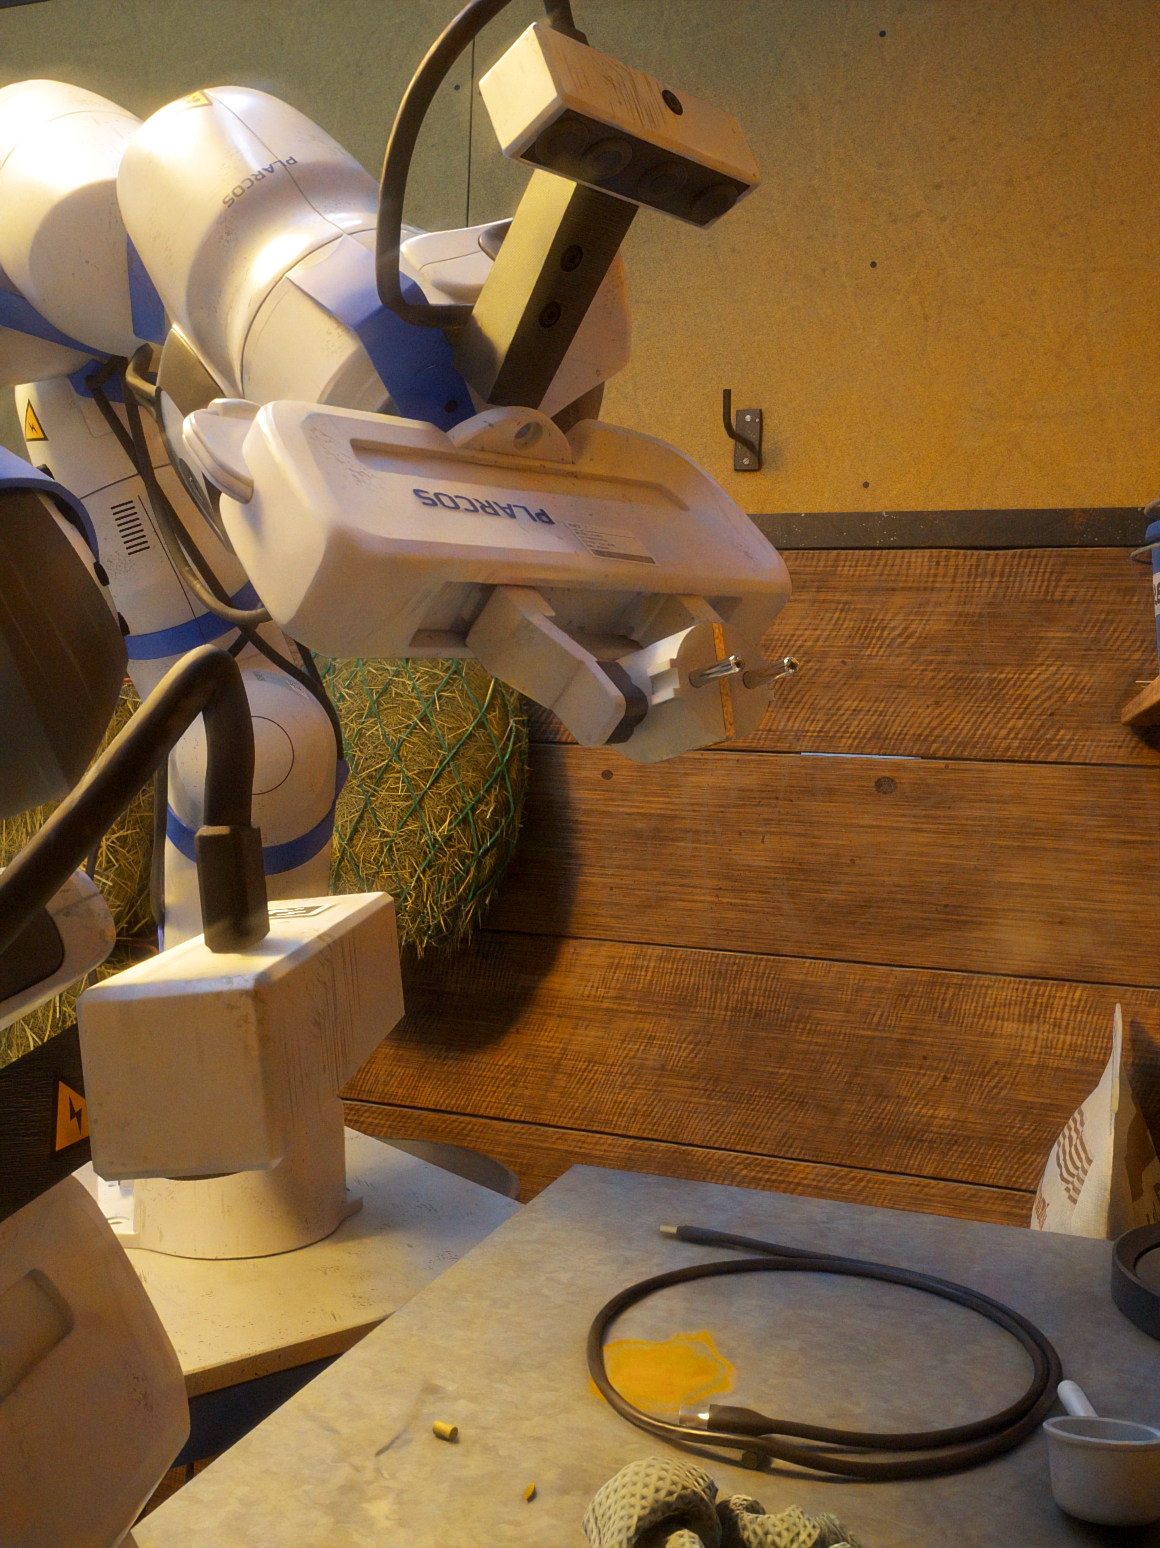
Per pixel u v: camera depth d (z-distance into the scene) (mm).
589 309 477
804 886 1953
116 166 669
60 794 344
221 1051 178
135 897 1868
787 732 1959
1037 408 1847
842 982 1937
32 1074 212
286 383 448
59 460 911
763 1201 879
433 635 392
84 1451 280
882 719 1916
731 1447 555
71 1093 212
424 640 388
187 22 2272
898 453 1907
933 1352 667
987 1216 1877
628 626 449
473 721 1844
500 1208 1044
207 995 178
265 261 461
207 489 537
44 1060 212
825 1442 577
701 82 1993
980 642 1873
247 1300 859
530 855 2087
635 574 422
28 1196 213
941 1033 1894
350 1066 219
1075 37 1828
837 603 1935
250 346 460
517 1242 791
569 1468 548
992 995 1871
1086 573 1828
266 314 453
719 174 414
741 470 1978
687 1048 2010
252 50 2233
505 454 437
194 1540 491
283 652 1014
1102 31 1817
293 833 906
